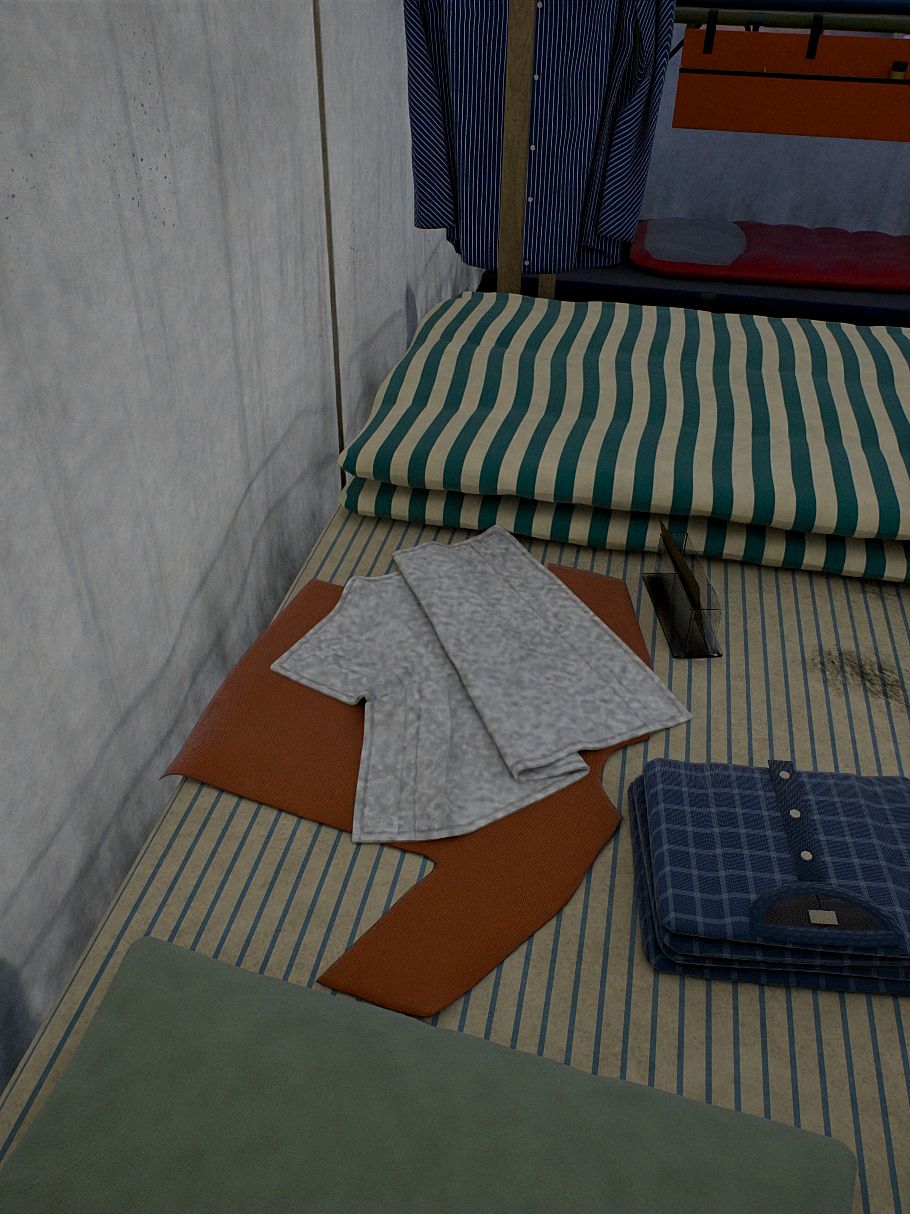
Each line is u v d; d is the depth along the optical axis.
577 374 1.526
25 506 0.941
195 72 1.162
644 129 1.881
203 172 1.220
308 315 1.681
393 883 0.914
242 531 1.549
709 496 1.267
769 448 1.352
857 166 3.131
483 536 1.361
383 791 0.993
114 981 0.764
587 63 1.821
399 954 0.851
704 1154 0.636
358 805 0.978
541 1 1.807
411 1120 0.622
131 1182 0.597
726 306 3.161
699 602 1.132
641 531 1.313
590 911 0.895
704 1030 0.806
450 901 0.895
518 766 0.998
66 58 0.924
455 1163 0.601
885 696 1.127
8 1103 0.754
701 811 0.922
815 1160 0.659
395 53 1.946
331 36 1.592
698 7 2.450
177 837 0.954
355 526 1.397
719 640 1.203
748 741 1.070
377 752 1.036
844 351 1.631
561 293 3.566
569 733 1.044
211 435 1.365
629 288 2.771
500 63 1.855
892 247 2.868
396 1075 0.649
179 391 1.239
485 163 1.962
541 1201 0.588
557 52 1.849
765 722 1.092
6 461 0.904
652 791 0.940
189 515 1.329
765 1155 0.648
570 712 1.082
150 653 1.247
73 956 1.165
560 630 1.203
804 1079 0.775
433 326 1.697
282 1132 0.613
